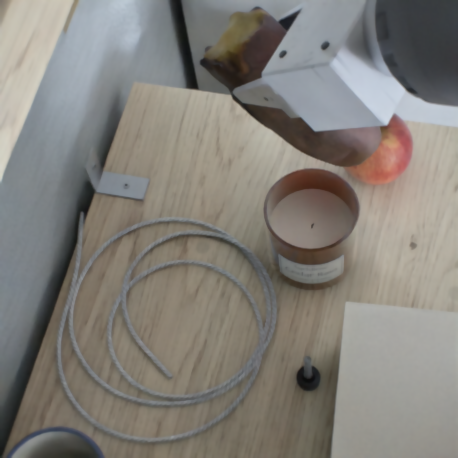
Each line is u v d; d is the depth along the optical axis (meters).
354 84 0.546
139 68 1.002
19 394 0.818
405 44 0.493
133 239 0.845
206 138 0.892
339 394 0.669
